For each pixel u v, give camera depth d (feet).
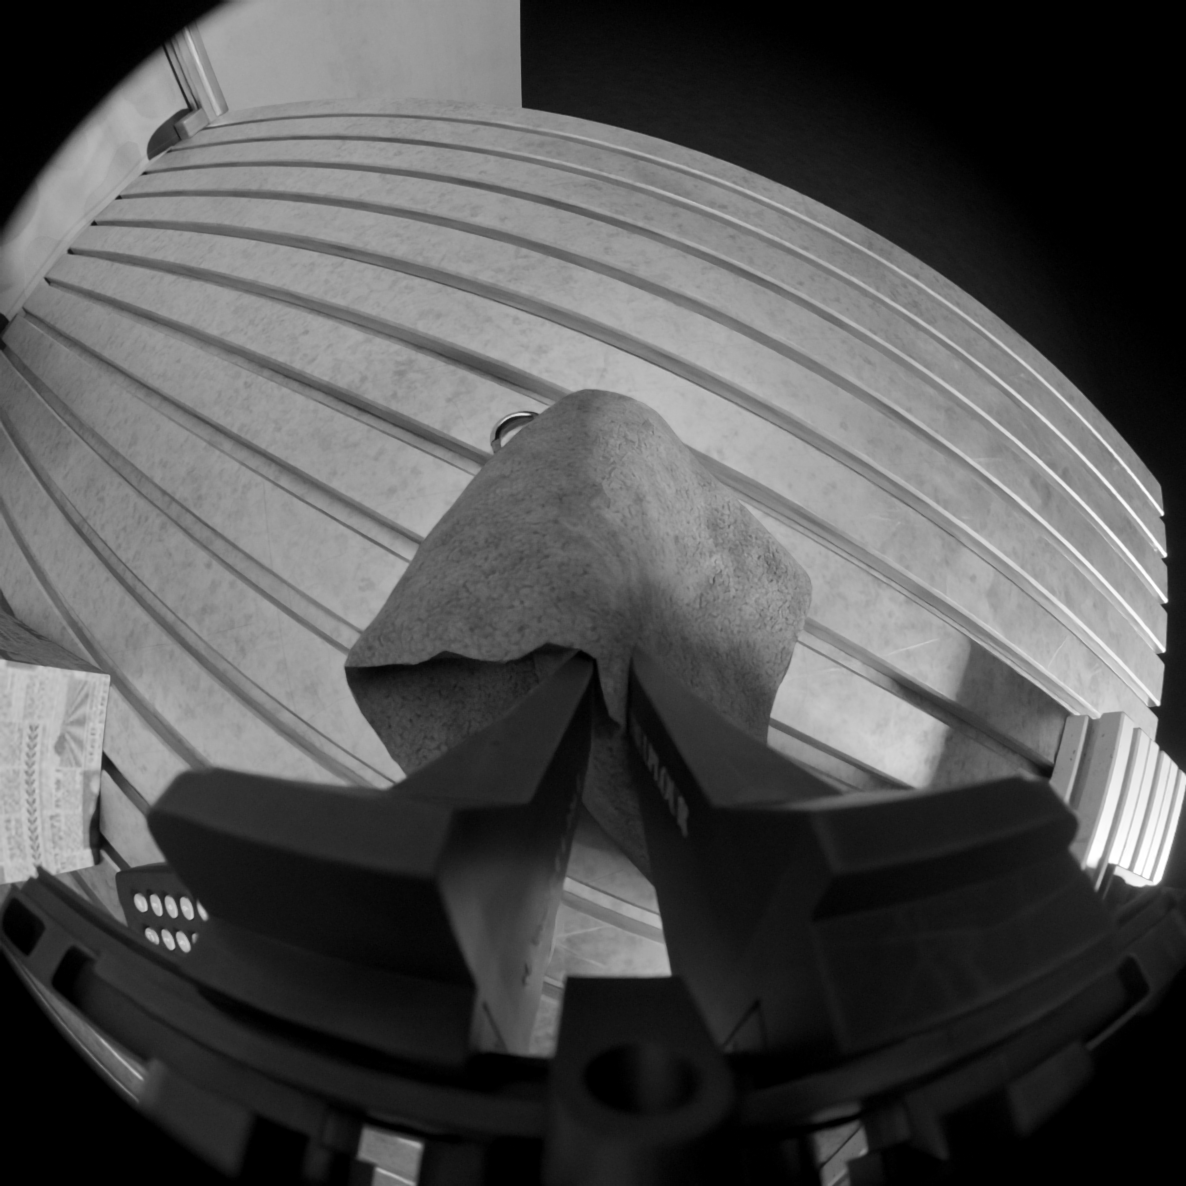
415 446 0.613
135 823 0.462
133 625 0.526
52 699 0.382
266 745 0.513
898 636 0.597
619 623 0.320
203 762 0.532
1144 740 0.452
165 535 0.559
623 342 0.688
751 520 0.538
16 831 0.276
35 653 0.392
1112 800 0.428
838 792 0.171
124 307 0.684
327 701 0.532
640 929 0.506
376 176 0.750
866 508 0.634
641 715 0.281
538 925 0.194
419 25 1.371
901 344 0.718
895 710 0.574
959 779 0.557
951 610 0.627
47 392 0.643
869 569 0.657
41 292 0.682
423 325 0.655
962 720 0.616
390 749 0.393
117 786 0.473
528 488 0.421
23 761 0.319
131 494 0.568
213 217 0.723
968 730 0.614
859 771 0.593
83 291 0.693
